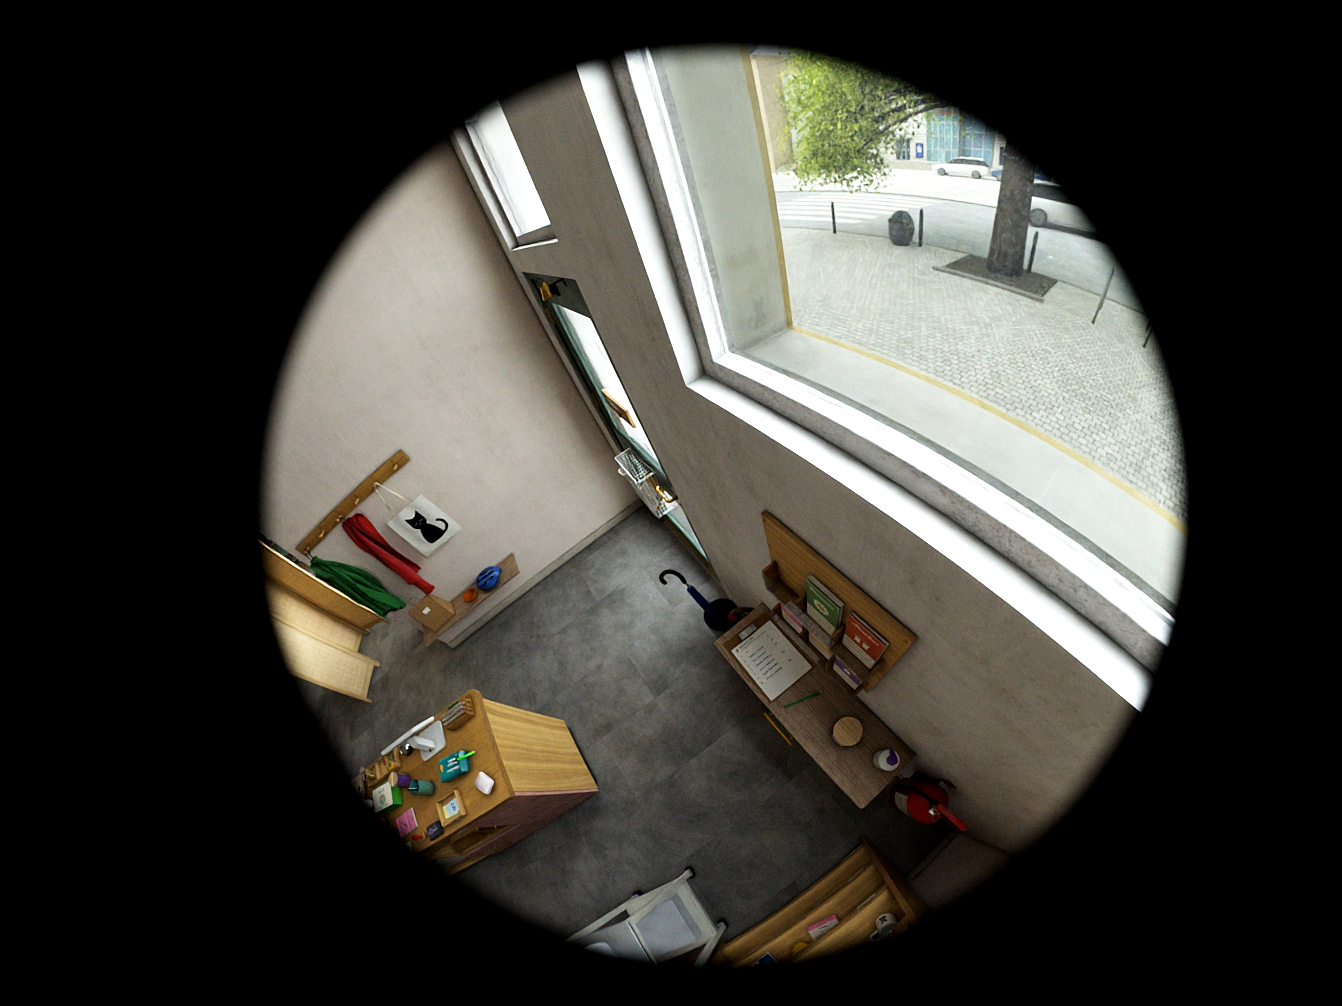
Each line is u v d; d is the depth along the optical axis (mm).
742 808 1662
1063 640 288
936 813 813
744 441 671
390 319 1337
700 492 1218
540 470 2441
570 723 2148
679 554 2843
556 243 800
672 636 2427
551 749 1700
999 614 355
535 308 1761
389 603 1956
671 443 1128
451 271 1412
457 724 1329
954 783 874
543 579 2976
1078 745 316
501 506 2382
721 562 1786
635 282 599
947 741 722
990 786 645
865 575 597
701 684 2178
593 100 321
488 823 1197
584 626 2609
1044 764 405
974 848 1027
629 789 1824
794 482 608
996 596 345
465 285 1500
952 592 414
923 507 435
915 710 786
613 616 2616
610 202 470
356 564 1806
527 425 2200
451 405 1806
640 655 2382
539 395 2142
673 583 2691
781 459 595
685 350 679
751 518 933
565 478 2612
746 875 1414
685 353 683
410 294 1339
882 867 953
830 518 580
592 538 3092
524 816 1379
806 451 540
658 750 1957
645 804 1754
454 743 1296
